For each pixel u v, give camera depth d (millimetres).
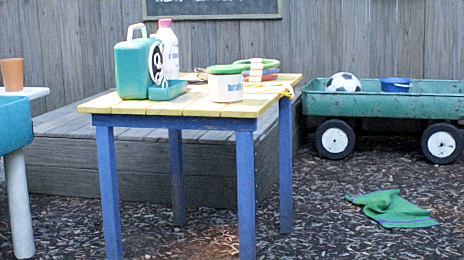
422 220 2185
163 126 1608
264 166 2456
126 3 3615
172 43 1874
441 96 2769
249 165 1561
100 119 1653
